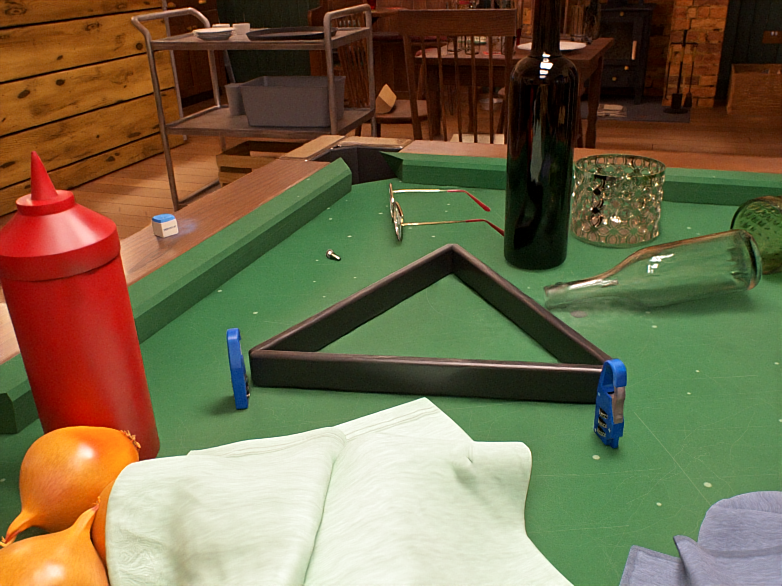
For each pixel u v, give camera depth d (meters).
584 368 0.599
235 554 0.366
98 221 0.491
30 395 0.608
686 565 0.426
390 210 1.088
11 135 3.656
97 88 4.149
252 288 0.852
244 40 2.797
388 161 1.246
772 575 0.435
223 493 0.399
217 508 0.391
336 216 1.073
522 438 0.573
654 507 0.497
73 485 0.453
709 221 0.992
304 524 0.364
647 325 0.732
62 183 3.994
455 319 0.761
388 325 0.754
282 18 6.624
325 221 1.055
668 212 1.031
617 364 0.534
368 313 0.759
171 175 3.001
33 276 0.463
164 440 0.589
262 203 1.014
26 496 0.458
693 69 5.266
